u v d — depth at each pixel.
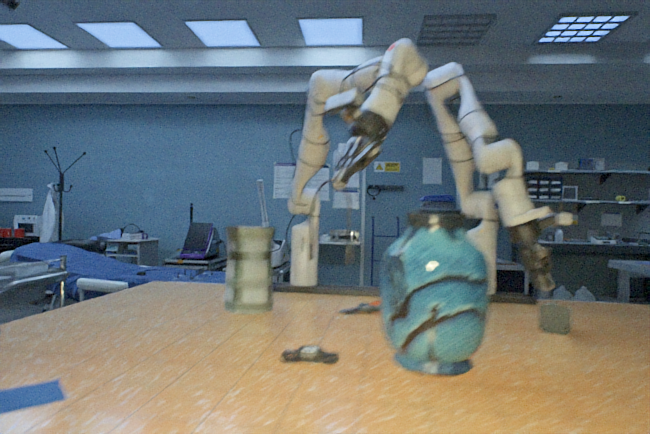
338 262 5.039
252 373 0.710
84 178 5.325
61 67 4.650
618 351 0.878
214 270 4.548
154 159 5.243
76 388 0.634
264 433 0.518
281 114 5.098
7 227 5.420
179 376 0.690
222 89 4.733
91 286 2.936
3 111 5.423
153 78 4.805
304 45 4.386
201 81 4.754
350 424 0.545
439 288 0.687
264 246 1.144
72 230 5.341
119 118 5.283
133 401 0.596
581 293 4.326
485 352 0.851
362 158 0.824
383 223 4.990
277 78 4.676
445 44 4.217
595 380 0.715
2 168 5.425
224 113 5.162
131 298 1.289
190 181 5.201
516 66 4.287
